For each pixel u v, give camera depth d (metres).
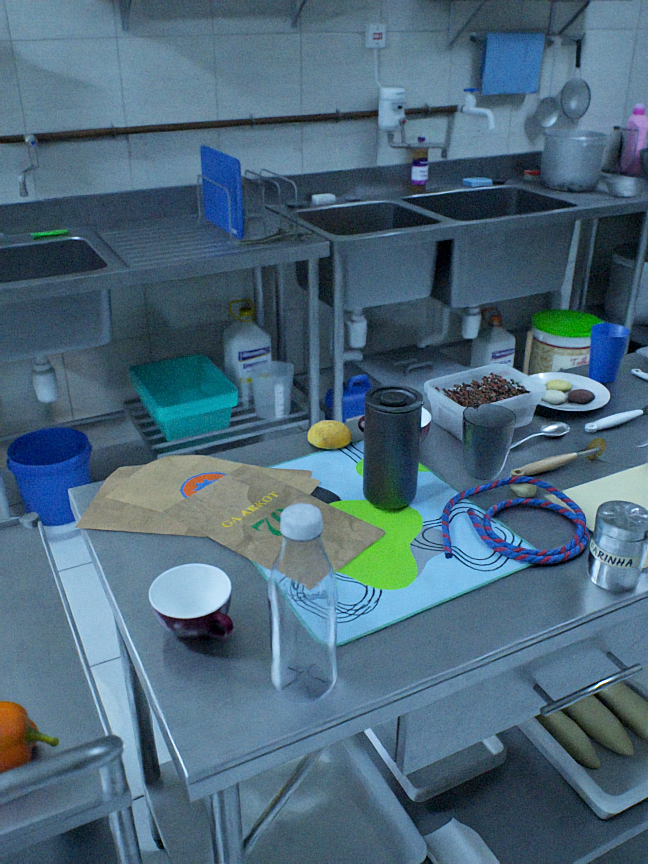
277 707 0.870
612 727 1.594
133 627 0.981
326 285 2.776
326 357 3.450
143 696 1.435
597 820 1.469
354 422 1.456
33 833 0.784
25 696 0.935
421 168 3.151
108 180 2.719
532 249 2.993
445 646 0.952
